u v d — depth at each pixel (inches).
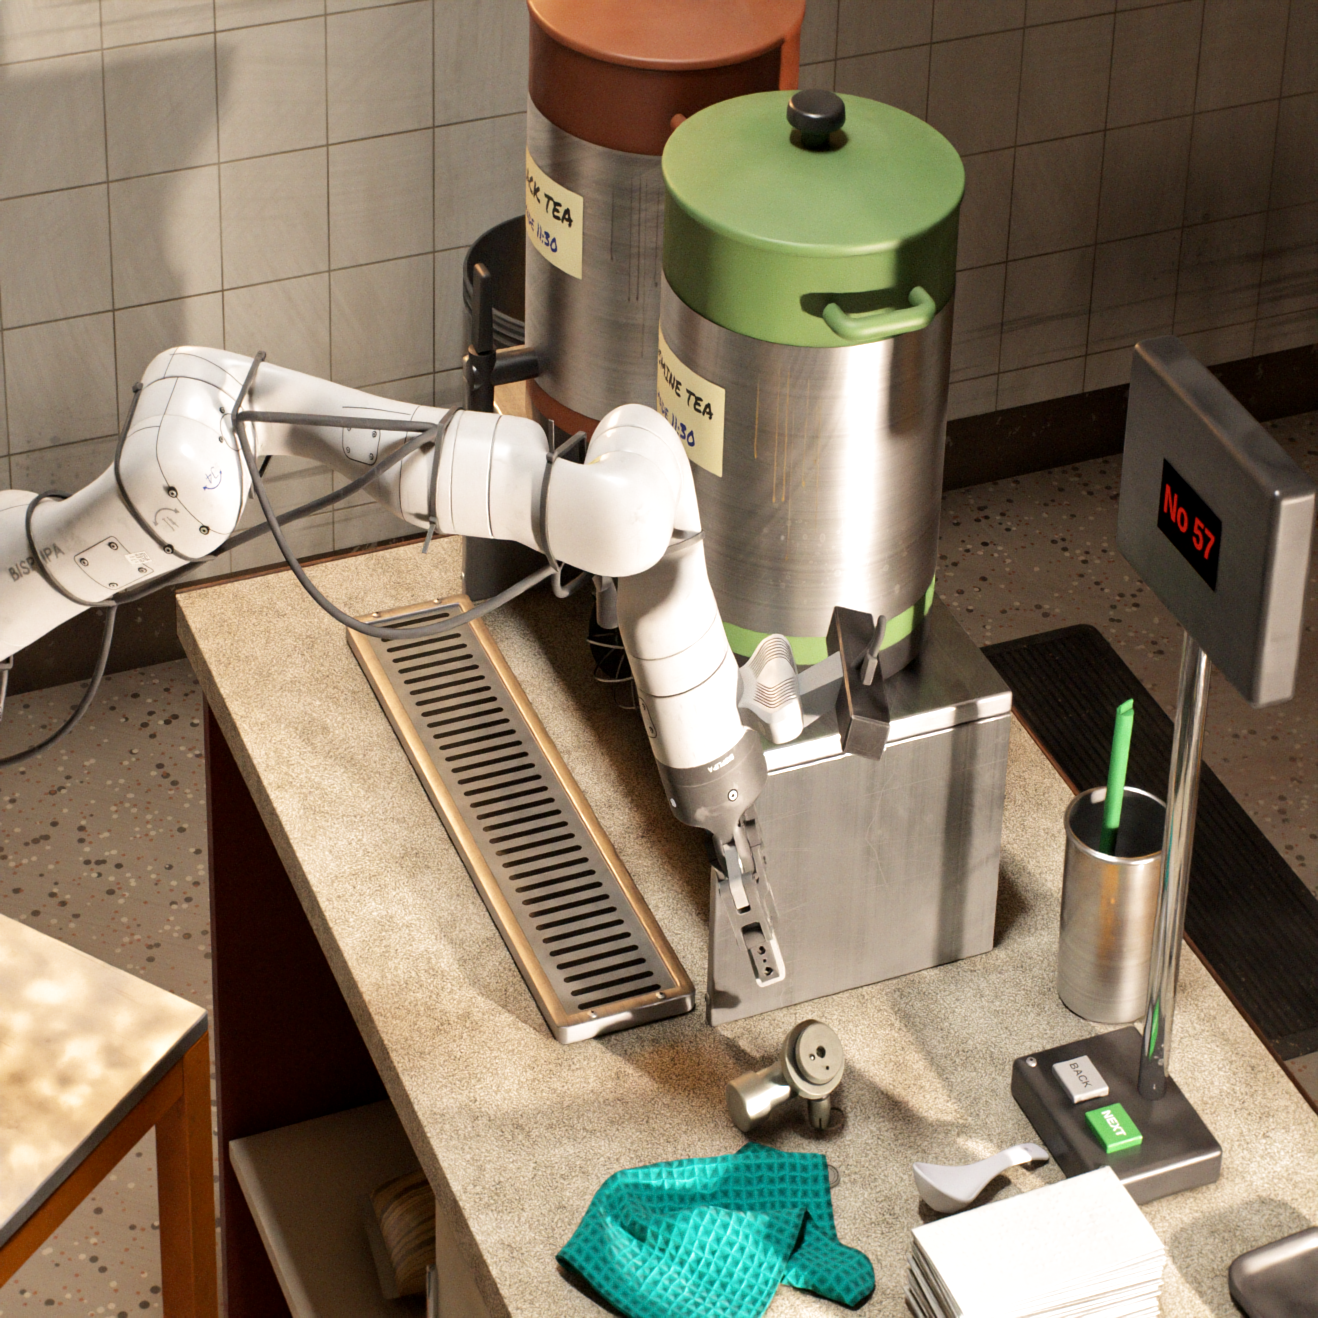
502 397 119.05
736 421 102.16
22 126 177.48
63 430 185.32
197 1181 115.71
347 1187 132.27
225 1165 134.90
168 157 181.36
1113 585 203.00
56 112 177.90
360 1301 127.61
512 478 93.80
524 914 110.38
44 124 177.91
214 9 179.04
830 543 103.31
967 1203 100.24
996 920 111.89
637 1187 100.23
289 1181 132.41
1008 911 112.27
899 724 105.33
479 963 109.30
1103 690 194.14
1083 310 208.91
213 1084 166.60
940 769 106.69
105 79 178.23
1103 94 203.13
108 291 183.09
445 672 120.54
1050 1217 97.71
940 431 104.82
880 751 95.89
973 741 106.76
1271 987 174.54
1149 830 108.23
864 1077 105.76
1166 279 210.44
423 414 94.87
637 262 111.12
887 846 107.10
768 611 104.33
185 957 173.86
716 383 102.11
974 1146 103.53
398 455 93.94
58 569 97.35
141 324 184.62
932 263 101.27
